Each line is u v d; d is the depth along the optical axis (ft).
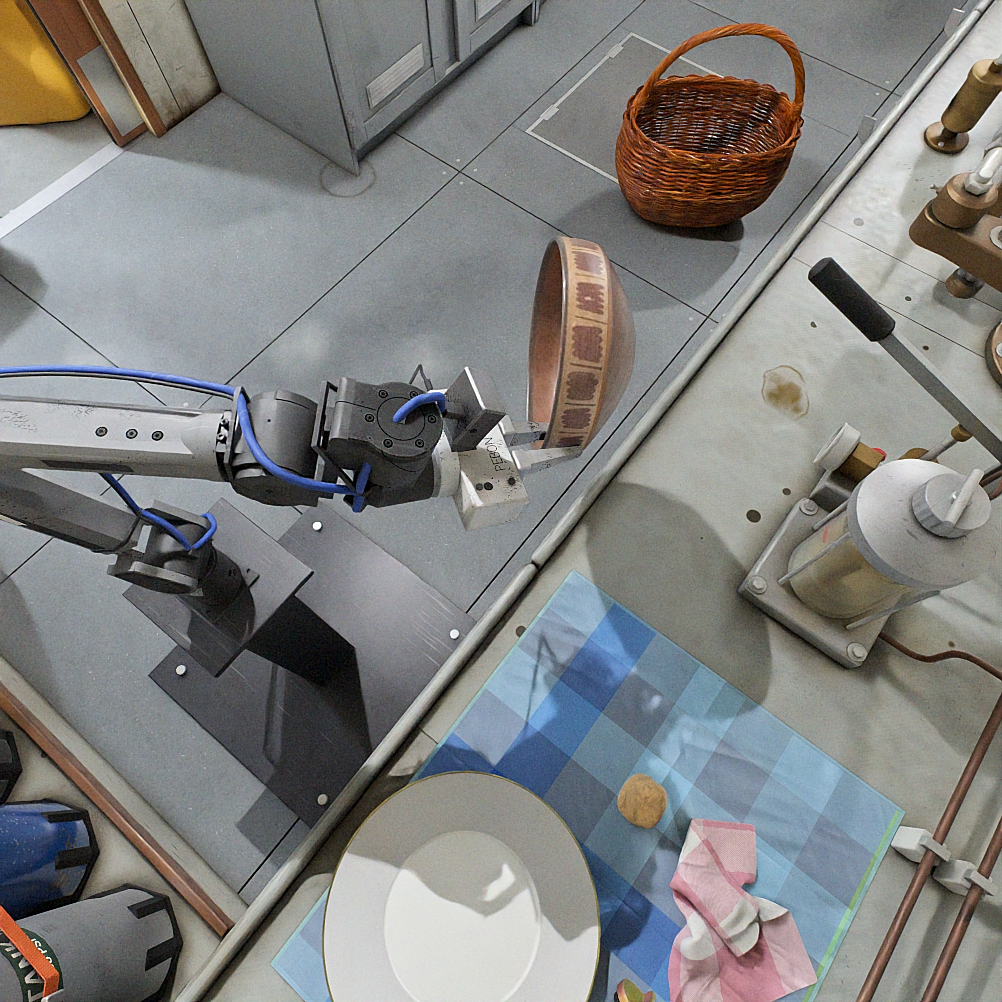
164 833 3.920
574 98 6.576
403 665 4.419
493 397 1.568
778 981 2.139
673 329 5.517
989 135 3.593
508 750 2.404
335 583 4.637
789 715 2.453
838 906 2.221
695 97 5.551
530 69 6.739
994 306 3.165
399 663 4.424
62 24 5.378
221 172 6.197
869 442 2.889
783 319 3.142
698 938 2.097
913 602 2.083
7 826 3.212
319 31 5.010
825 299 3.186
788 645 2.552
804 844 2.290
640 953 2.169
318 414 1.459
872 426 2.920
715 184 5.225
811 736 2.426
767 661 2.528
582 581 2.647
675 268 5.764
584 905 2.162
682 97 5.545
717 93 5.504
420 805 2.283
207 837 4.068
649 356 5.414
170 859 3.699
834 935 2.190
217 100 6.561
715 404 2.964
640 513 2.762
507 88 6.634
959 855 2.282
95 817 3.816
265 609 2.799
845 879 2.250
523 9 6.728
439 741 2.418
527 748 2.406
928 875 2.259
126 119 6.168
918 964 2.164
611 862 2.267
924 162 3.523
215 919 3.538
